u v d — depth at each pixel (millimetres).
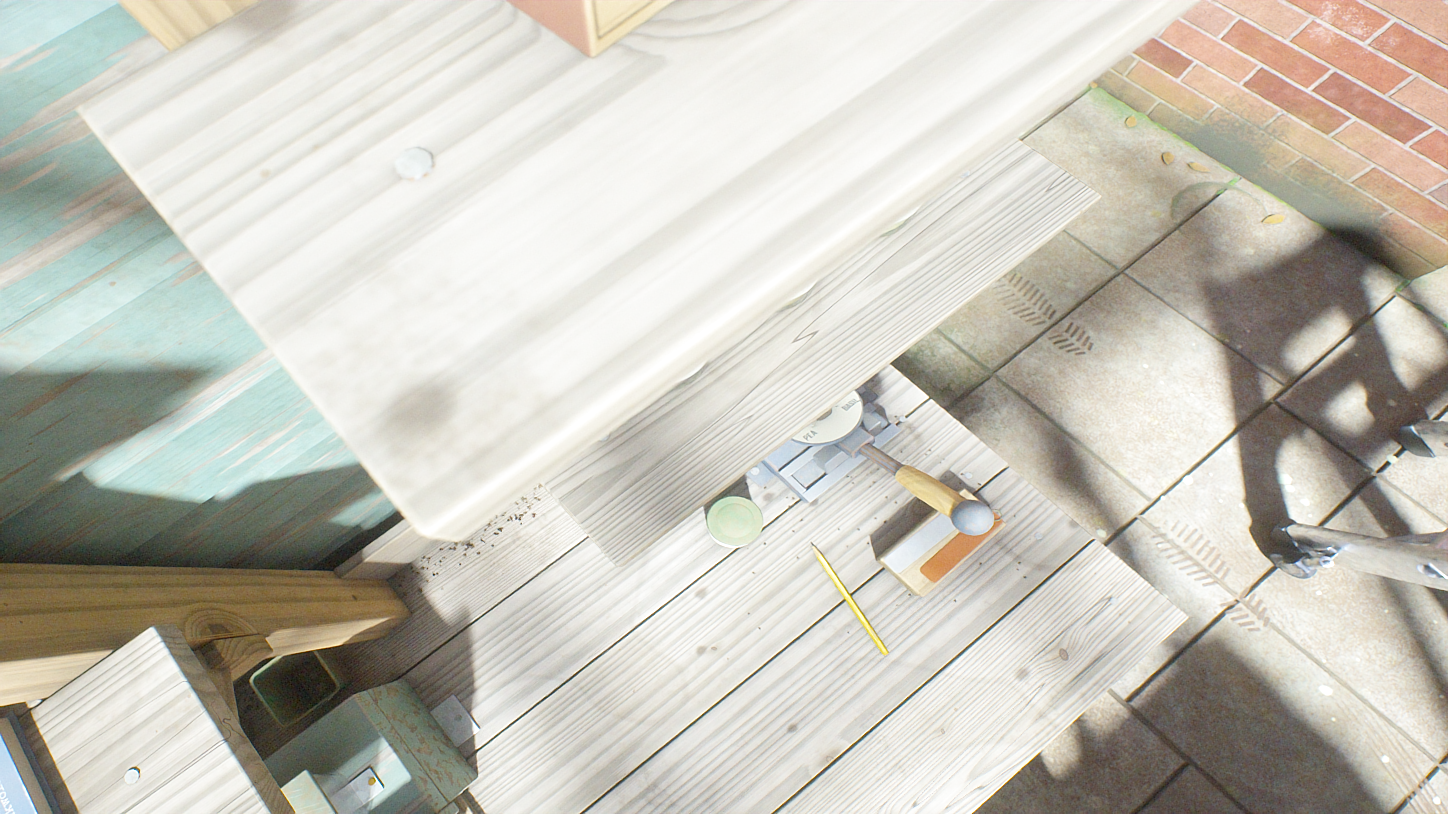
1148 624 784
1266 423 1668
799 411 431
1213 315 1769
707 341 139
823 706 782
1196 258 1823
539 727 797
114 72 253
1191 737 1466
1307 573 1492
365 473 668
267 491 571
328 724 695
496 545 869
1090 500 1640
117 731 399
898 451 870
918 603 810
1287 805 1414
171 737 396
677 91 154
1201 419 1682
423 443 131
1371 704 1466
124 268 329
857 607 808
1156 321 1773
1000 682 776
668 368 137
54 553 459
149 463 446
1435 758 1424
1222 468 1642
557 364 135
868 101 149
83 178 277
